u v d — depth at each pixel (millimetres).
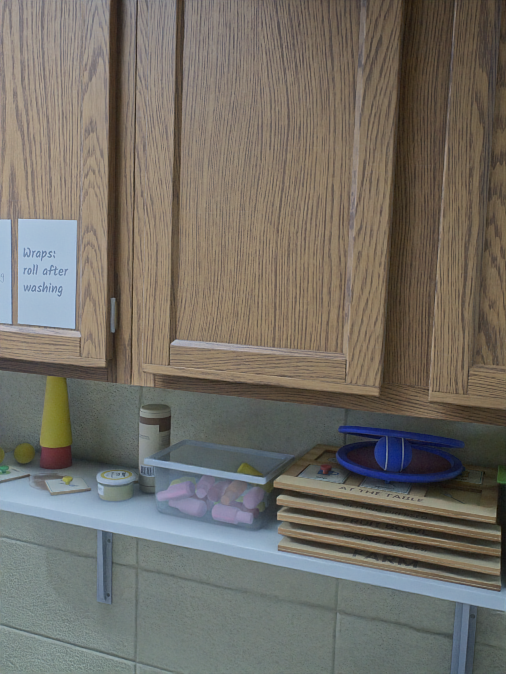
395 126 754
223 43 822
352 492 906
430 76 753
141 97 883
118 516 1047
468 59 719
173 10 834
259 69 809
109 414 1307
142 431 1146
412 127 765
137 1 874
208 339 866
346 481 951
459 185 734
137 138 891
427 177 765
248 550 950
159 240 870
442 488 953
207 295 861
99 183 894
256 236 830
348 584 1165
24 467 1273
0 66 942
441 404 782
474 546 854
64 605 1390
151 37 848
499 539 835
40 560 1401
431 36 749
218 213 845
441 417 784
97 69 880
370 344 785
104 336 914
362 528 900
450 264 745
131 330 922
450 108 730
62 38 902
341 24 770
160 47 845
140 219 900
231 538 979
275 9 795
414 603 1126
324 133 788
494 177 727
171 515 1059
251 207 829
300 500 931
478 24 712
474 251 735
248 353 841
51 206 933
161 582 1300
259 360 836
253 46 809
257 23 805
